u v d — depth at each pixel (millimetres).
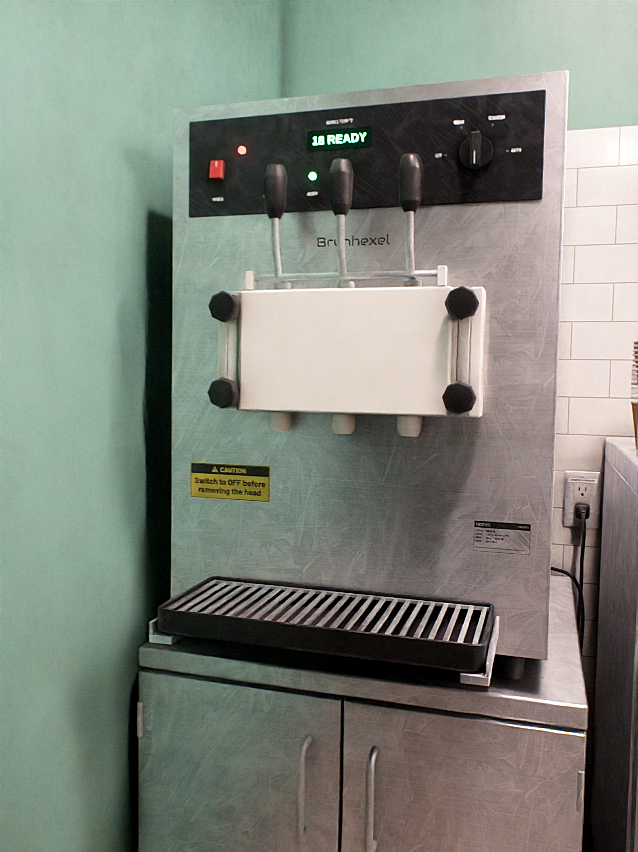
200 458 1061
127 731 1129
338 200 906
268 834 1053
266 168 935
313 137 985
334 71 1637
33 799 921
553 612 1302
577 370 1526
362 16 1613
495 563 950
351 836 1018
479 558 955
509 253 925
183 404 1064
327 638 843
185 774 1086
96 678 1044
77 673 1001
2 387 844
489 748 957
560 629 1212
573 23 1493
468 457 953
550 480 925
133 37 1079
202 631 887
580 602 1434
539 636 939
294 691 1038
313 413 1009
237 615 971
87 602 1017
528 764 944
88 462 1008
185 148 1042
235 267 1030
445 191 940
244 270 1026
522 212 918
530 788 945
